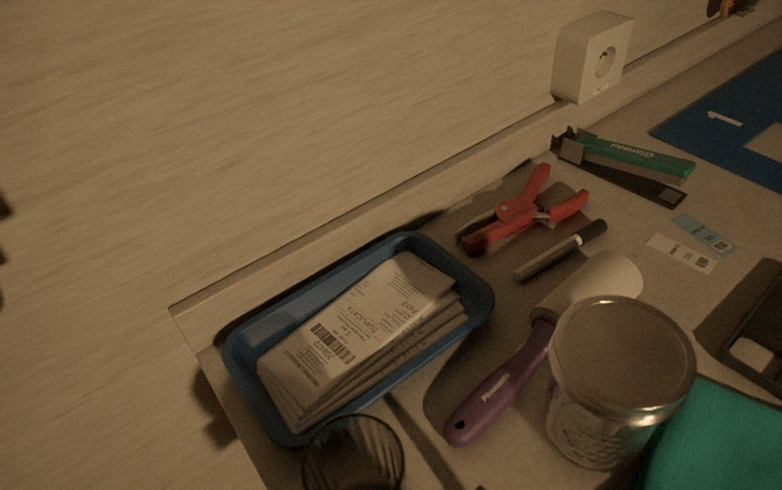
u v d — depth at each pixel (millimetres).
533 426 425
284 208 500
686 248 553
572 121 703
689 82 808
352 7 429
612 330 344
